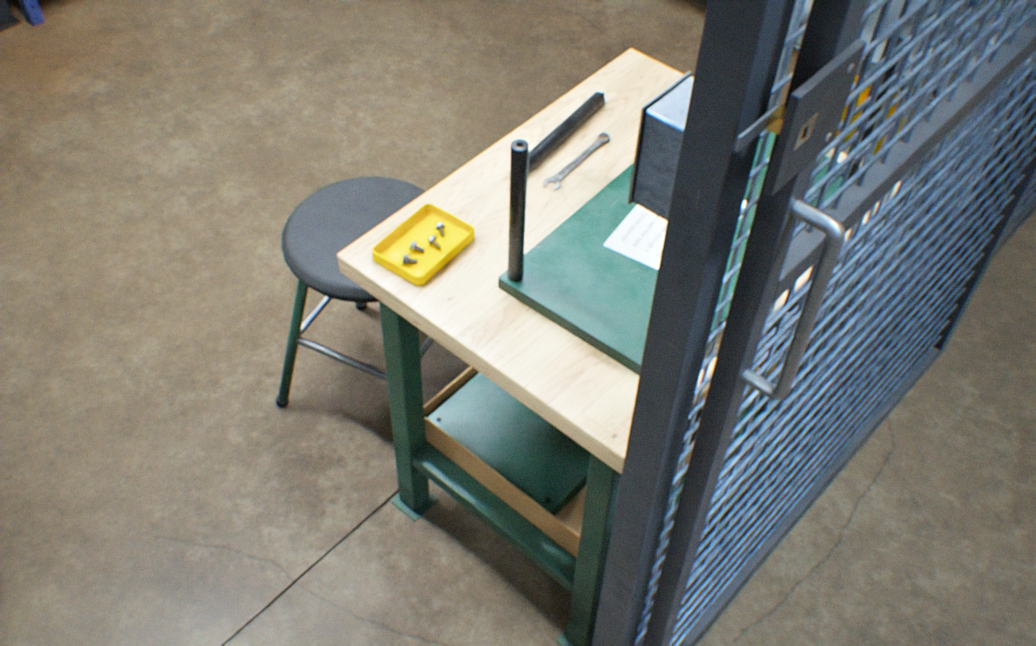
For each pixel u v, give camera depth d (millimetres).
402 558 2096
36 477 2211
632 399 1480
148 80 3077
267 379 2380
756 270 1058
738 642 1996
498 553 2106
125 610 2024
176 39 3208
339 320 2496
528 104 3036
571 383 1496
